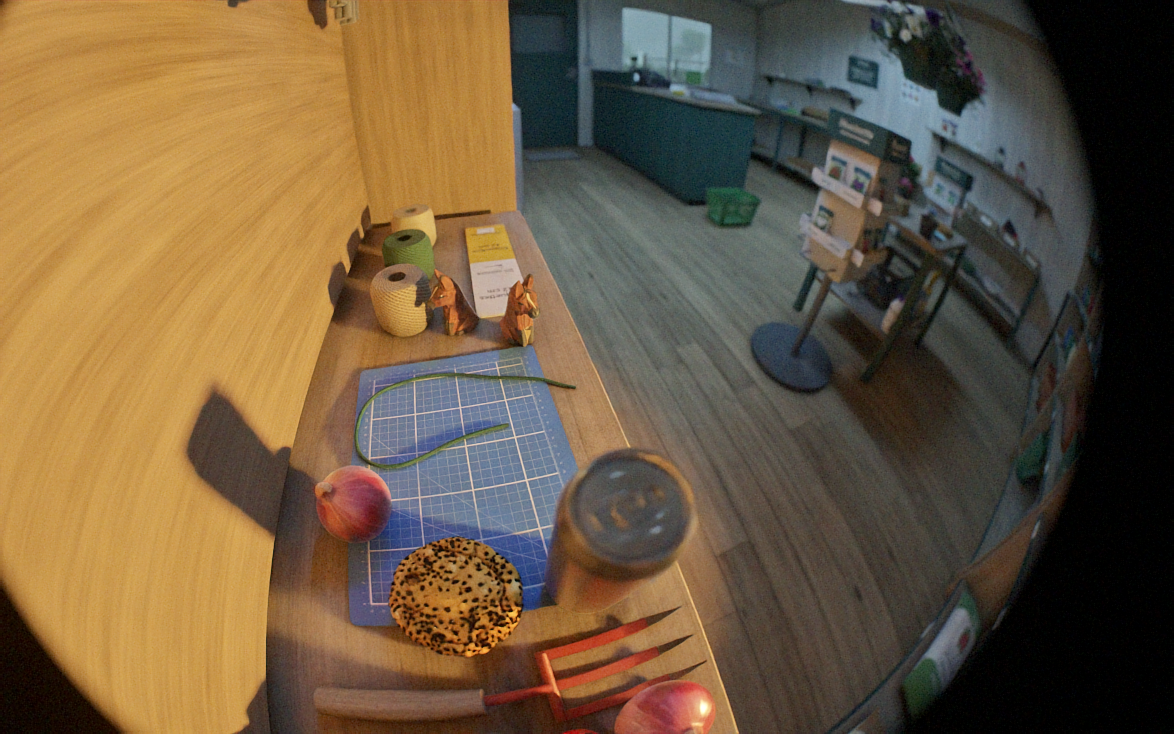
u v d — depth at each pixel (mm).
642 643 176
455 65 677
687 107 2518
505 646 184
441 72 680
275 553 230
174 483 136
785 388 1250
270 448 265
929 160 1883
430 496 295
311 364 393
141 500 103
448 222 794
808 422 1089
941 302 1066
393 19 593
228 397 222
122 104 107
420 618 179
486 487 304
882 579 468
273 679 125
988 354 990
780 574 658
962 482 533
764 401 1216
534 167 3864
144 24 102
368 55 627
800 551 696
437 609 184
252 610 150
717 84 4412
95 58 71
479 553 227
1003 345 965
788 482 910
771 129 4379
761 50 3994
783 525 789
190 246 195
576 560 125
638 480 145
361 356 454
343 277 556
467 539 241
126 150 120
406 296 448
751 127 2503
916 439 836
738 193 2666
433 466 322
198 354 194
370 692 129
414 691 137
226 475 192
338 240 546
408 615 181
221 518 168
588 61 4045
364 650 171
